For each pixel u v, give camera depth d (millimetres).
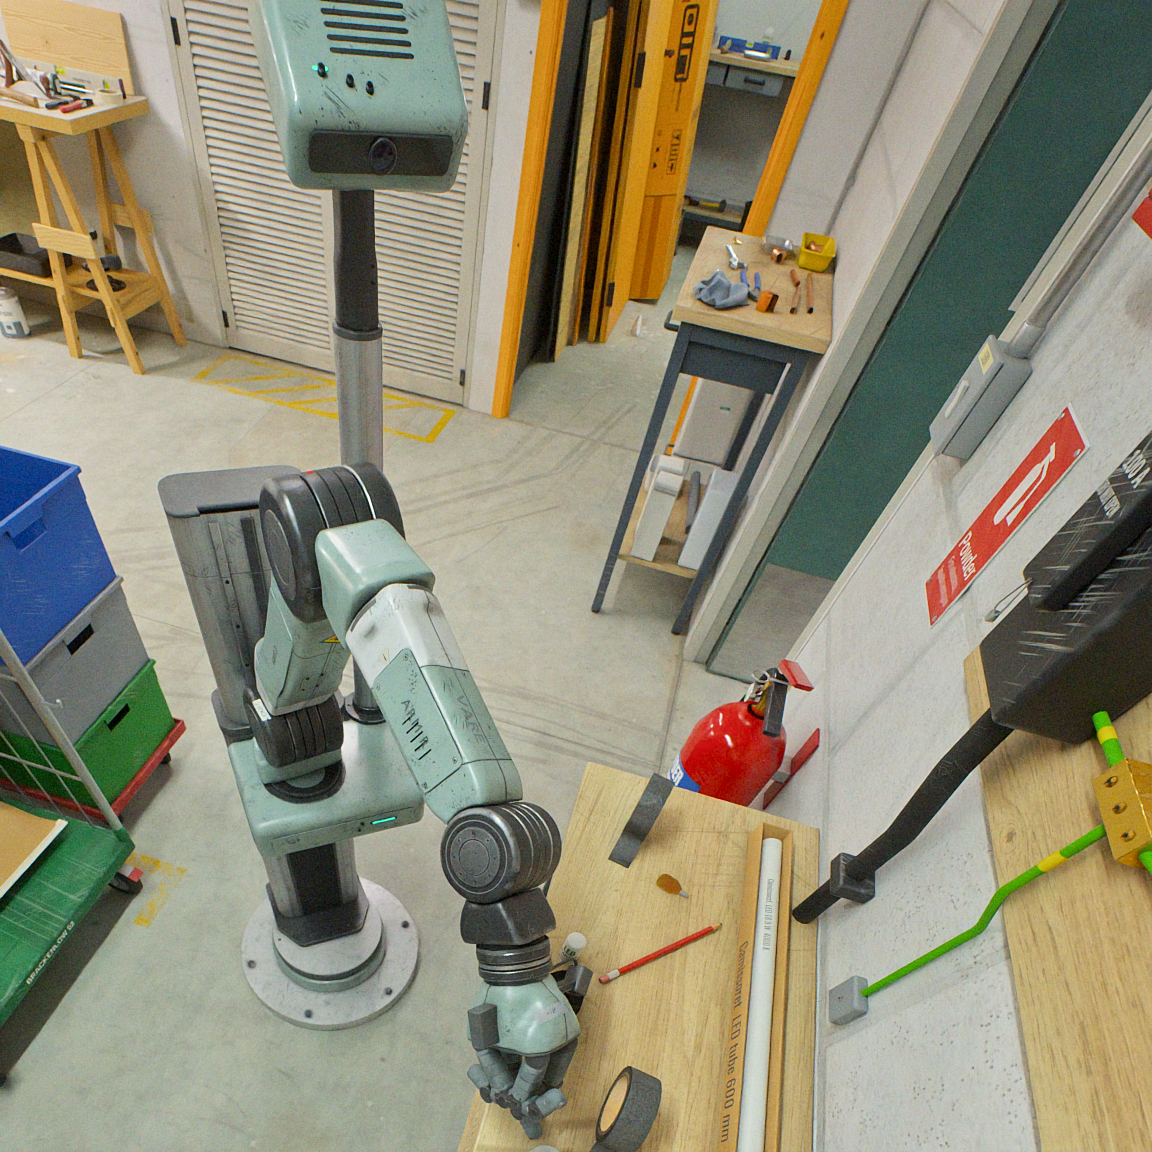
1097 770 386
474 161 2534
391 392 3273
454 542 2628
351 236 540
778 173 2318
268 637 643
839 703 835
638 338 3952
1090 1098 325
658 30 3115
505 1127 552
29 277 2963
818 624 1015
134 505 2559
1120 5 1076
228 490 712
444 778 424
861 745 736
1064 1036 350
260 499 459
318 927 1484
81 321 3373
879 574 845
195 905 1664
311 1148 1387
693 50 3389
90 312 3421
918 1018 494
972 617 606
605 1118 552
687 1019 620
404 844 1824
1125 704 375
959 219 1312
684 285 1736
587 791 760
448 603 2415
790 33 4271
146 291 3074
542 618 2420
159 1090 1420
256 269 3053
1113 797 350
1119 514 335
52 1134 1355
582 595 2518
